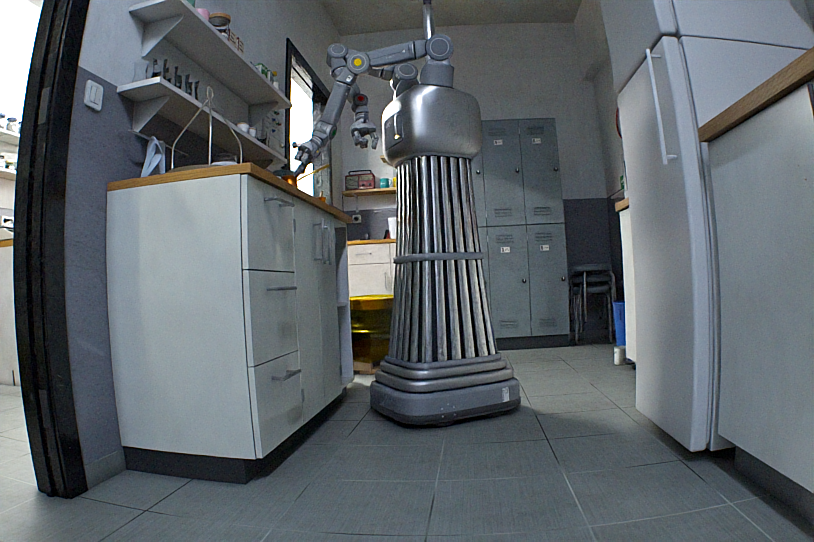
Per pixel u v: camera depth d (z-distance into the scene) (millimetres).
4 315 2629
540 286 4089
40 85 1155
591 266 4088
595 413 1988
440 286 2066
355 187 4556
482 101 4621
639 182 1700
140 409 1412
